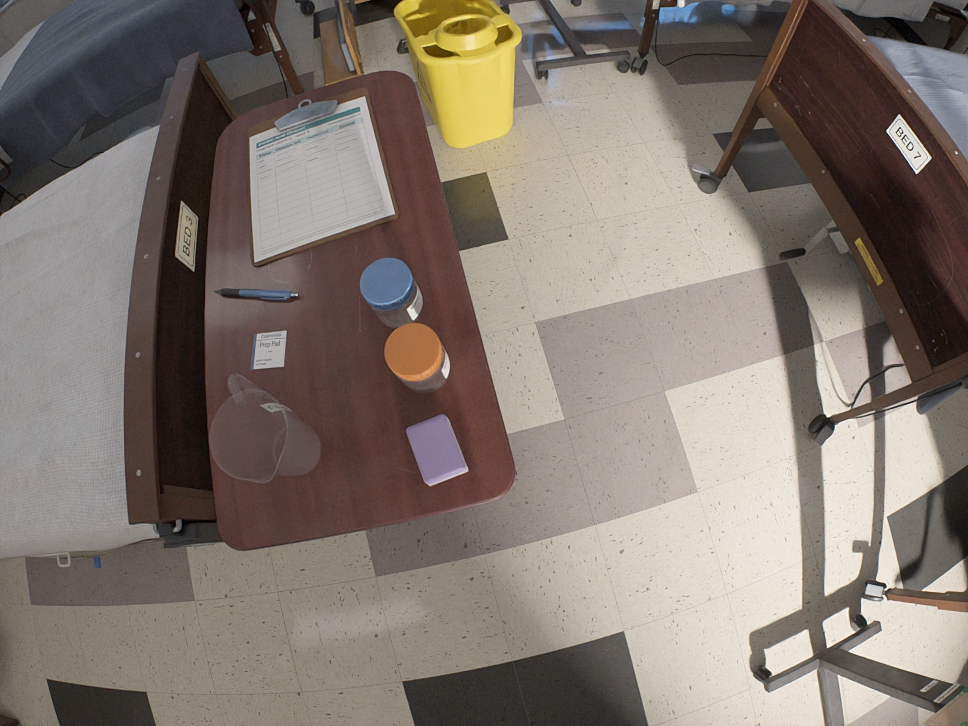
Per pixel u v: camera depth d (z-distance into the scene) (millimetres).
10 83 1154
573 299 1407
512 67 1356
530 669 1069
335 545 1202
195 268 686
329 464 524
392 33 1928
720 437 1243
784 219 1474
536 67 1676
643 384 1308
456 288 590
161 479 489
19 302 720
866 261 885
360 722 1030
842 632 1018
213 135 814
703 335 1347
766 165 1558
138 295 554
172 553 1201
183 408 577
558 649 1084
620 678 1045
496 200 1544
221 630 1122
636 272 1427
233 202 666
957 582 1004
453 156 1622
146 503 458
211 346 584
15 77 1164
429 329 492
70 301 705
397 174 659
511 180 1570
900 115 657
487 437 526
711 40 1832
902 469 1158
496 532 1197
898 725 868
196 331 656
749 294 1384
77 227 763
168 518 472
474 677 1068
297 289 604
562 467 1245
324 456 527
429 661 1088
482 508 1220
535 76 1756
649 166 1568
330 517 503
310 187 657
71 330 686
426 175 655
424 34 1516
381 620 1130
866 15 1442
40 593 1142
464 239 1498
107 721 990
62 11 1348
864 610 1030
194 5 1153
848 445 1202
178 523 491
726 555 1134
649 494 1206
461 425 532
